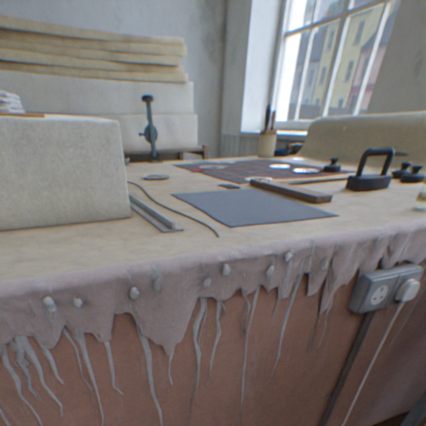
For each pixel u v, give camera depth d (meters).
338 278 0.709
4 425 0.626
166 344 0.644
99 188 0.718
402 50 1.633
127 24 2.548
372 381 1.124
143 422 0.784
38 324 0.511
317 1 2.279
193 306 0.610
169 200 0.949
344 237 0.645
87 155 0.674
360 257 0.693
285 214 0.800
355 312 0.780
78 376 0.620
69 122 0.633
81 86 2.225
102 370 0.634
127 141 2.500
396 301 0.796
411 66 1.611
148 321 0.591
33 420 0.646
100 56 2.191
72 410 0.670
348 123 1.620
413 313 0.942
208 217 0.787
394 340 1.001
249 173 1.369
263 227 0.714
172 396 0.764
